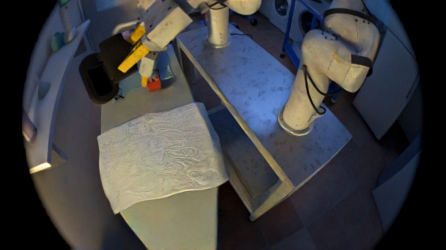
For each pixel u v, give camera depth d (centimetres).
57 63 47.1
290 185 49.4
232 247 109.0
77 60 89.3
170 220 44.9
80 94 89.3
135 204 46.7
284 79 72.0
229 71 74.1
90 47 116.0
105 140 58.7
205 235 42.8
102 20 110.5
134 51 32.3
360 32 31.0
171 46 91.1
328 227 112.0
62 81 41.3
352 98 191.6
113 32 87.5
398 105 115.0
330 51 34.6
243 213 124.5
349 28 32.8
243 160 115.5
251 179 108.2
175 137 60.3
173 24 30.1
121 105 68.3
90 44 115.0
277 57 229.5
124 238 78.9
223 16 73.0
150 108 67.3
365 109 163.1
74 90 81.4
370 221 105.9
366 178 133.0
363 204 118.3
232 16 300.0
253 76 72.5
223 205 128.2
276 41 253.0
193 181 51.8
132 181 50.8
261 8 295.5
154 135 60.5
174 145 58.6
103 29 116.8
